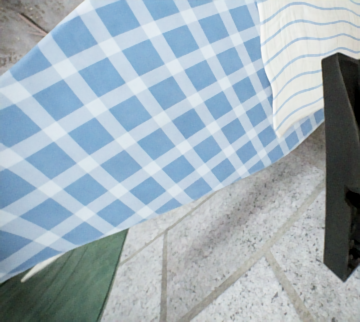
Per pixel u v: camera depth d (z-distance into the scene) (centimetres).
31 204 11.0
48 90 10.7
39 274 44.1
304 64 25.2
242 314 17.2
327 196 5.5
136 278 27.3
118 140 14.2
